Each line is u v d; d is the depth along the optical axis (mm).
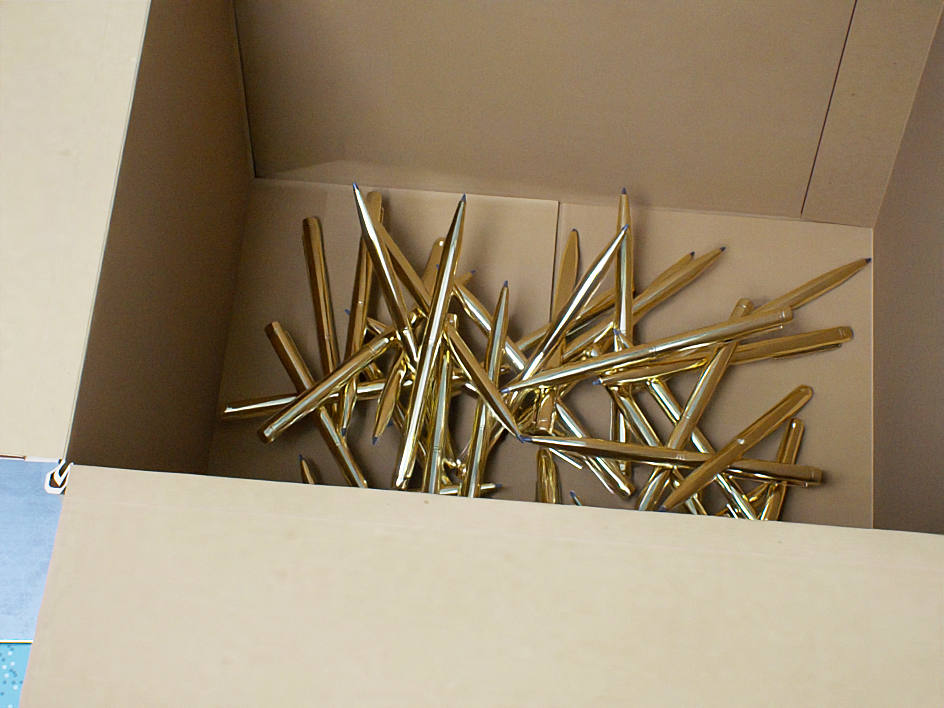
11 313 746
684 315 1083
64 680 674
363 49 1021
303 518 708
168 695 672
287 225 1104
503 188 1109
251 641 683
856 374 1068
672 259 1097
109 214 766
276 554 701
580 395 1062
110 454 800
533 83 1033
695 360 1036
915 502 929
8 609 1017
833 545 706
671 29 990
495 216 1108
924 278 950
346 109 1063
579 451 994
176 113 884
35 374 736
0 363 737
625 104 1041
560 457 1046
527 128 1064
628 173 1089
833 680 679
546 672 679
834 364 1071
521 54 1015
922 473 918
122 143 780
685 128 1054
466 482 1013
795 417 1057
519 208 1110
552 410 1013
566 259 1081
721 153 1068
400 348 1039
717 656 683
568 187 1104
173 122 879
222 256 1040
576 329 1074
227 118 1021
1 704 996
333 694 673
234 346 1073
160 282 879
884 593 697
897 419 991
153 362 877
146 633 684
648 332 1078
